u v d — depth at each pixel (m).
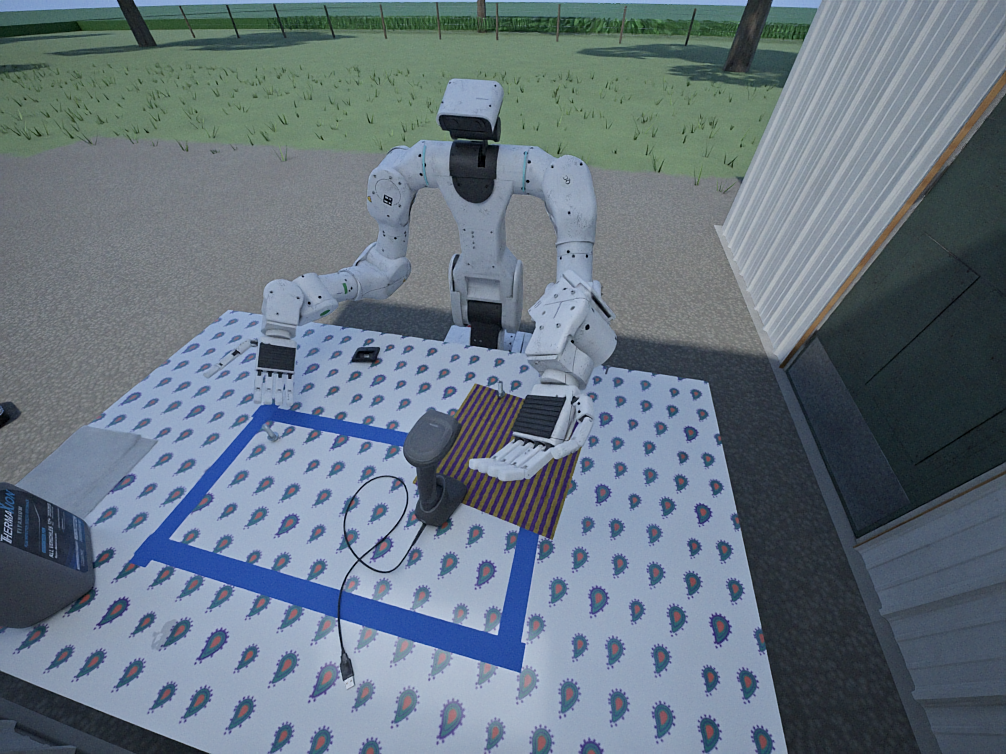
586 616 0.591
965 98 1.217
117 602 0.599
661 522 0.698
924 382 1.220
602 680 0.535
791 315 2.038
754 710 0.511
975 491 1.010
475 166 0.827
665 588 0.620
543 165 0.806
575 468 0.778
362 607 0.599
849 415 1.520
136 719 0.500
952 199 1.220
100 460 0.780
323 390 0.928
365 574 0.634
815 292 1.835
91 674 0.534
